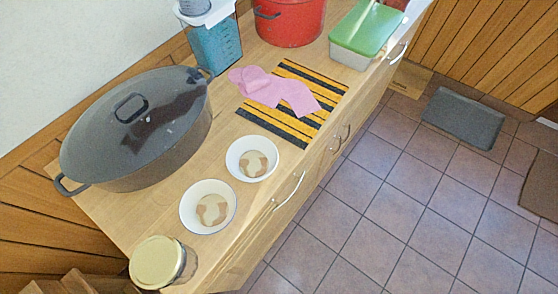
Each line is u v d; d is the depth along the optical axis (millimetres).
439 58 1641
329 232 1313
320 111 682
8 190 594
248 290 1198
